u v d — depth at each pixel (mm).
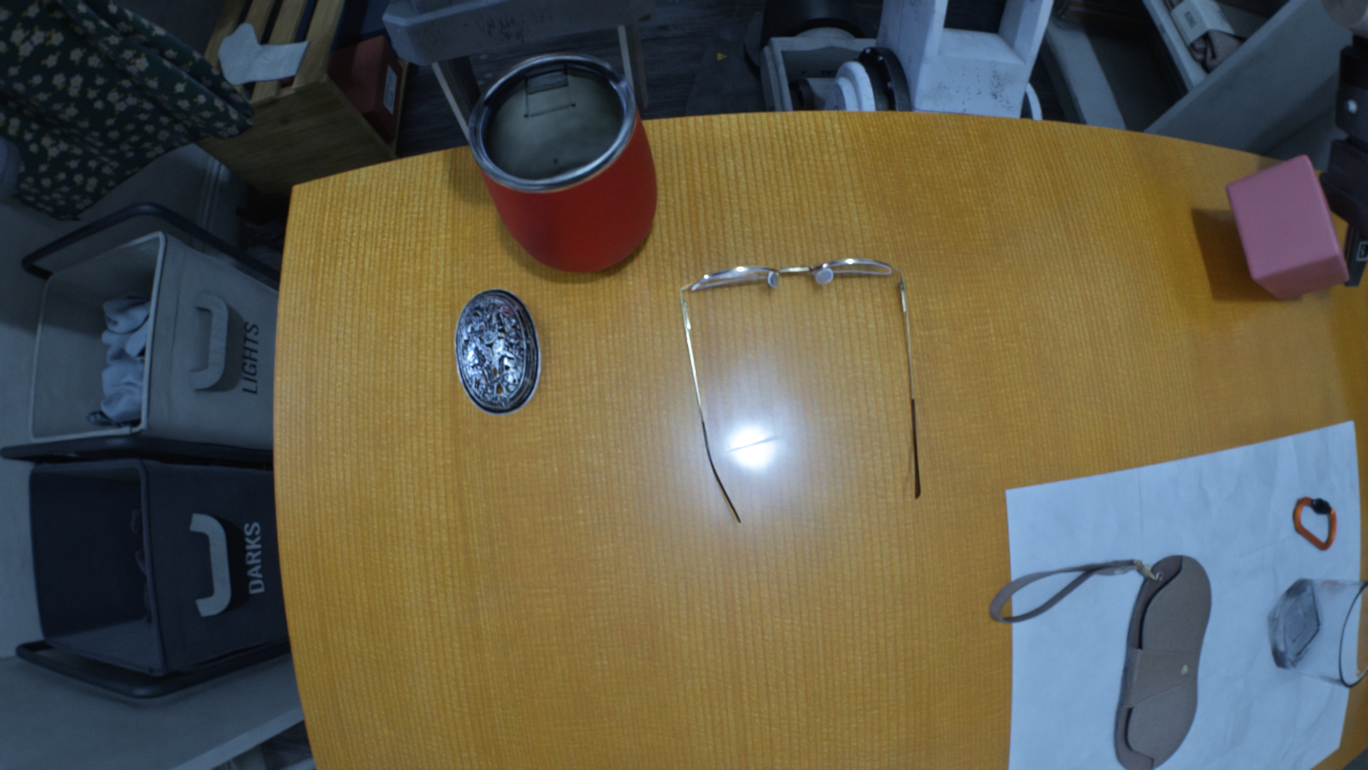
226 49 730
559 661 330
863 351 355
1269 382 351
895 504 342
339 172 991
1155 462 344
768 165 373
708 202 369
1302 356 354
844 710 325
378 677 327
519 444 348
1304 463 341
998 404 350
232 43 732
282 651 679
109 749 306
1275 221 283
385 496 344
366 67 907
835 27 805
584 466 346
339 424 350
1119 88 1072
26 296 540
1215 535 335
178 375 572
